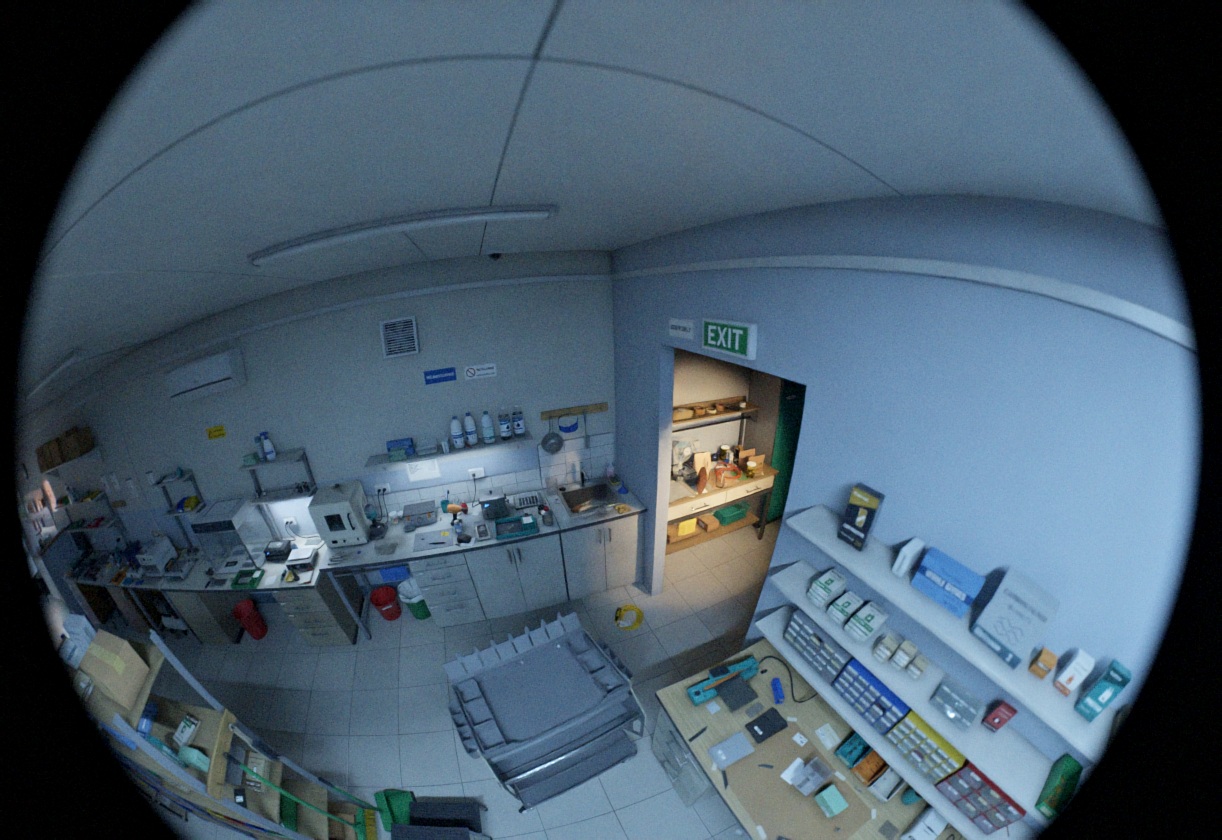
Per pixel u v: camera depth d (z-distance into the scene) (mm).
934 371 689
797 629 1103
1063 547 316
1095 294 193
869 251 796
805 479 1223
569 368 2746
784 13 173
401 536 2302
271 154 306
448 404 2485
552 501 2801
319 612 1872
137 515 1317
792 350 1195
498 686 1191
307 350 1937
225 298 1197
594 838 1015
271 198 462
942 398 677
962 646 459
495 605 2502
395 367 2250
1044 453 393
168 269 449
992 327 498
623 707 1313
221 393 1677
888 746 601
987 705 402
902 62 173
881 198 692
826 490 1127
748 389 3490
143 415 1265
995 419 528
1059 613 281
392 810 963
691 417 3062
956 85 153
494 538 2345
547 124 513
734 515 3577
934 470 719
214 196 310
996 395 519
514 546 2392
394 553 2115
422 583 2214
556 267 2452
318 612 1869
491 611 2508
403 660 2090
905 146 380
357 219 854
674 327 1935
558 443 2804
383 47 197
